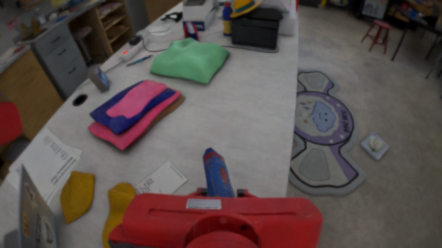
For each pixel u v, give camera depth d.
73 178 0.489
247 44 0.895
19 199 0.253
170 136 0.594
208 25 1.074
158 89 0.653
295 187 1.399
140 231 0.159
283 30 0.965
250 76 0.757
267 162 0.525
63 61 1.768
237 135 0.585
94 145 0.585
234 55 0.859
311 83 2.107
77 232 0.415
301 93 2.006
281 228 0.156
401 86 2.095
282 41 0.937
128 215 0.174
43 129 0.644
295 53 0.862
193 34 0.889
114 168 0.531
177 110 0.660
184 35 0.971
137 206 0.192
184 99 0.686
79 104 0.714
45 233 0.330
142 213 0.180
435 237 0.983
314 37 2.861
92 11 2.003
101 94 0.745
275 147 0.552
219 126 0.609
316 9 3.776
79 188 0.482
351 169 1.435
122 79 0.797
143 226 0.160
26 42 1.405
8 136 0.143
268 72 0.771
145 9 2.812
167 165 0.529
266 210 0.196
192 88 0.727
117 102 0.629
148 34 1.069
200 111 0.652
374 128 1.692
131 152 0.563
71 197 0.465
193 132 0.599
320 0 3.983
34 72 1.478
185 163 0.534
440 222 1.042
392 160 1.459
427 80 2.201
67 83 1.890
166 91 0.663
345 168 1.446
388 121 1.737
